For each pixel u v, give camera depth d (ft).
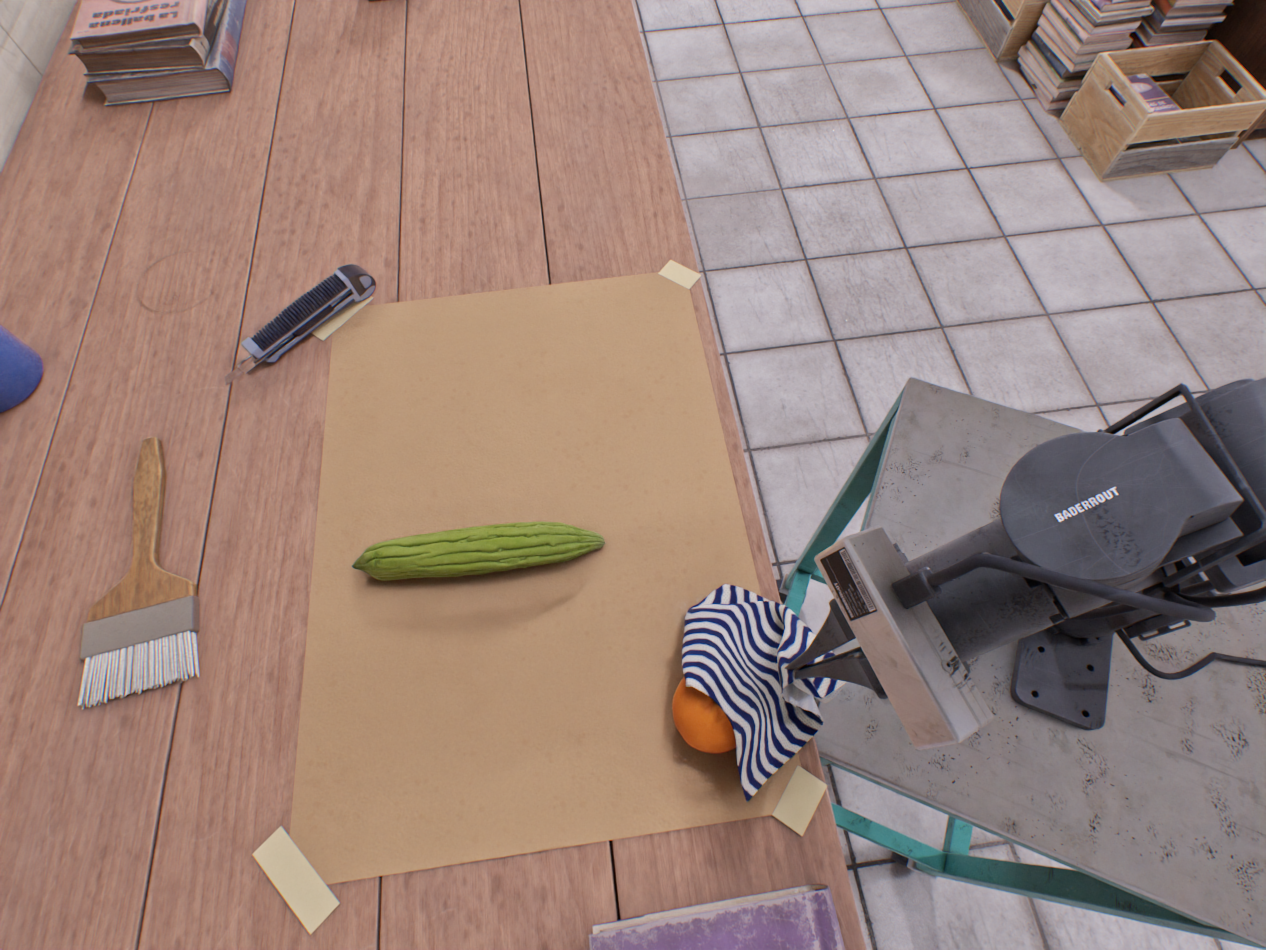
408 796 1.473
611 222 2.283
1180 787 1.698
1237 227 5.934
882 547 0.934
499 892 1.391
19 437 1.924
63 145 2.517
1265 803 1.679
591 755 1.506
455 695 1.570
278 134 2.525
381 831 1.443
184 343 2.071
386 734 1.533
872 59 7.147
